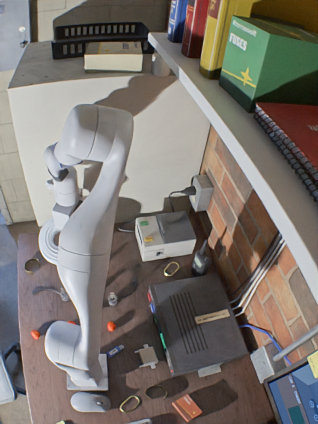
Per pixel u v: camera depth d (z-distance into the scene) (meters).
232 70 0.399
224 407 0.746
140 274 1.049
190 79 0.448
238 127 0.361
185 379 0.807
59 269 0.507
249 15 0.379
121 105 0.871
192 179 1.179
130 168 1.063
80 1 1.114
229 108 0.393
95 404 0.697
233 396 0.772
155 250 1.046
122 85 0.822
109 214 0.496
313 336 0.555
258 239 0.811
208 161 1.079
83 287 0.499
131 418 0.706
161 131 0.978
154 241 1.037
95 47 0.810
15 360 1.394
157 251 1.054
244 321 0.926
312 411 0.446
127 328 0.908
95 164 1.011
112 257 1.084
